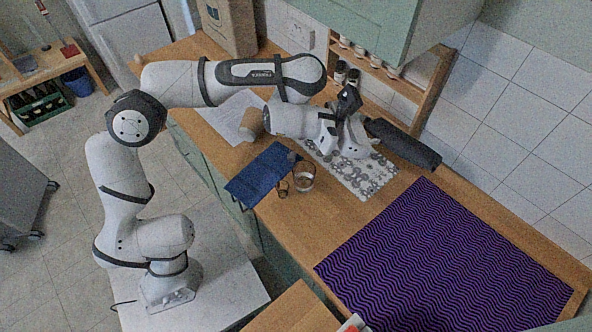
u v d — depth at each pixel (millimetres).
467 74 851
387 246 978
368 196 1084
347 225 1021
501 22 722
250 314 1040
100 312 1701
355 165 1162
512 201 959
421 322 849
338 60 1228
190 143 1581
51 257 1882
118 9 2211
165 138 2444
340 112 788
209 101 708
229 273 1093
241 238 1958
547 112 743
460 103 917
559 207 848
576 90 672
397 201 1072
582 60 640
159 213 2060
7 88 2204
